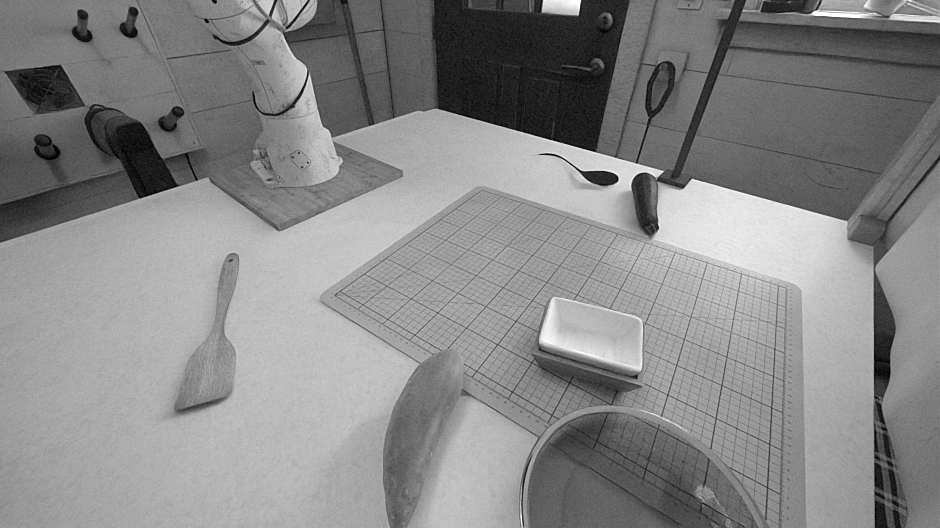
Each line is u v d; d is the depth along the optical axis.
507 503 0.352
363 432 0.406
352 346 0.497
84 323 0.528
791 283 0.594
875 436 0.813
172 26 1.374
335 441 0.398
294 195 0.788
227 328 0.521
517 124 1.806
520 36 1.582
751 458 0.382
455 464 0.380
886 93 1.014
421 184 0.865
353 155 0.955
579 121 1.593
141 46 1.270
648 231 0.696
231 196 0.809
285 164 0.793
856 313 0.547
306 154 0.794
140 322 0.529
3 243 0.683
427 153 1.008
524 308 0.549
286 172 0.801
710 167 1.360
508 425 0.412
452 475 0.372
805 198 1.229
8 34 1.053
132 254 0.654
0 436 0.401
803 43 1.058
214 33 0.610
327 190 0.806
